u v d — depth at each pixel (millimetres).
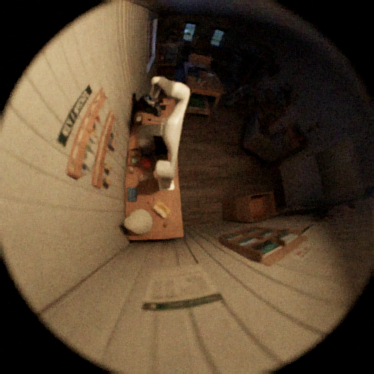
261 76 2151
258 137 1541
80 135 267
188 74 1345
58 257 132
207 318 138
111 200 593
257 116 1619
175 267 420
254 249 432
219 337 78
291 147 1782
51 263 96
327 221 395
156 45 1212
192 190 1851
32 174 88
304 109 1378
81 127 263
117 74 428
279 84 1734
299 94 1322
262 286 204
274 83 1873
